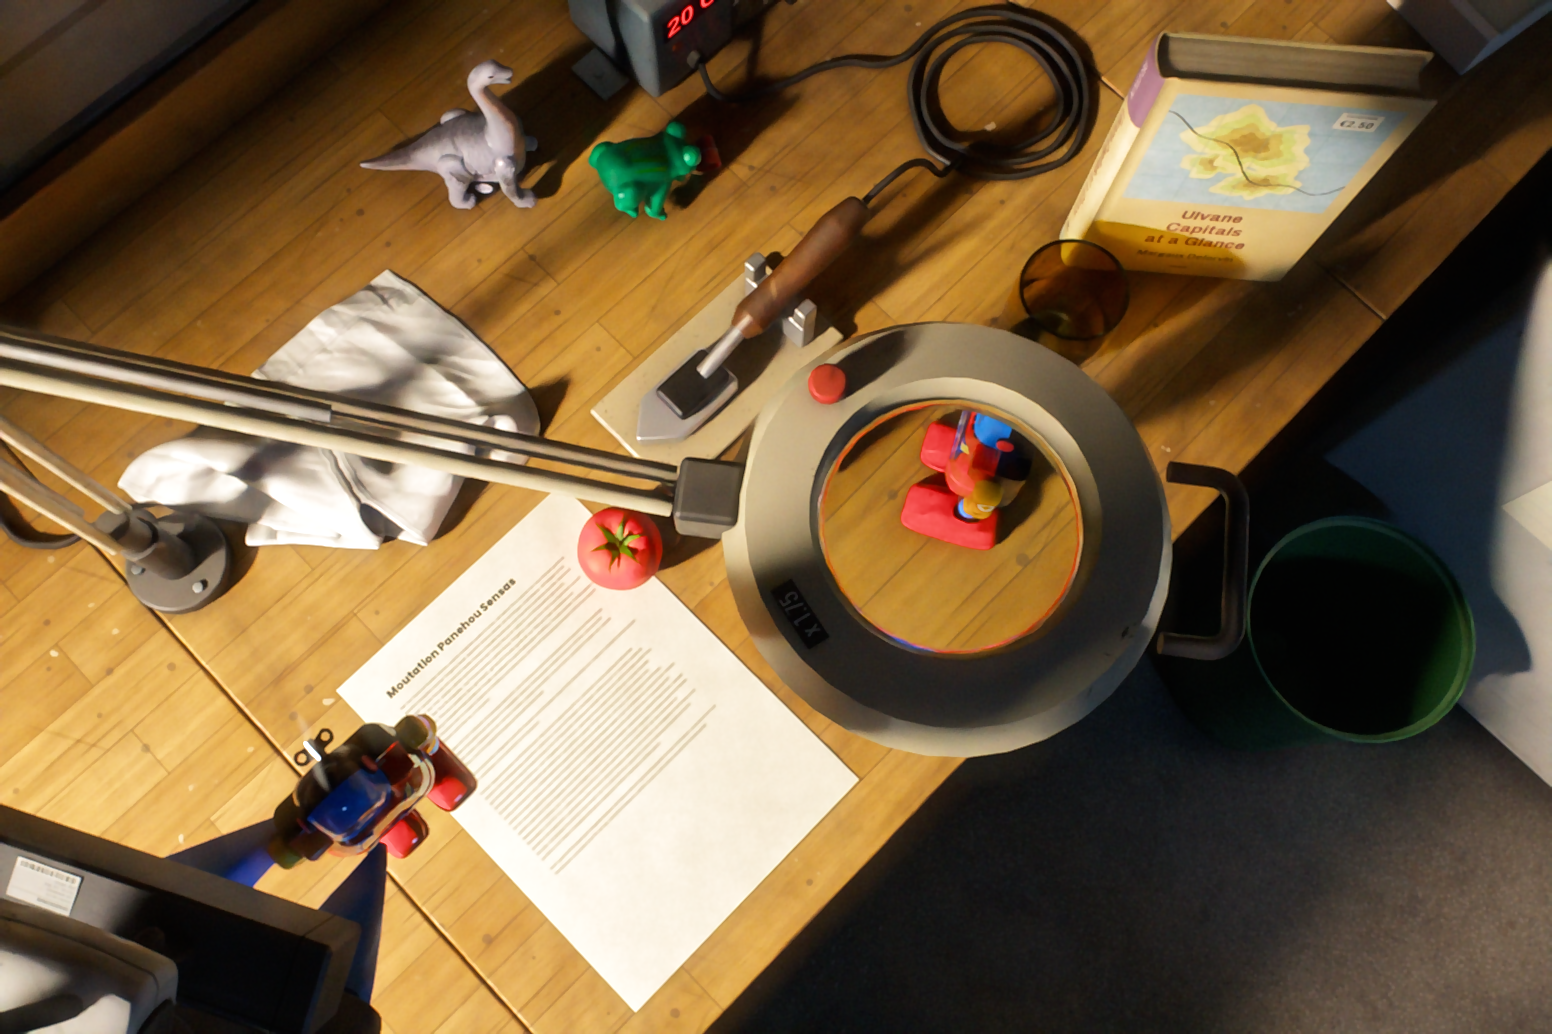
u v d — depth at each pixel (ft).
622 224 3.315
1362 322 3.294
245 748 2.959
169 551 2.885
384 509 3.014
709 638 3.046
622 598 3.066
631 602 3.064
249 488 3.097
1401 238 3.357
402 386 3.181
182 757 2.951
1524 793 5.941
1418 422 4.681
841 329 3.256
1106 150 2.884
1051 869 5.806
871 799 2.963
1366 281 3.323
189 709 2.979
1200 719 5.824
